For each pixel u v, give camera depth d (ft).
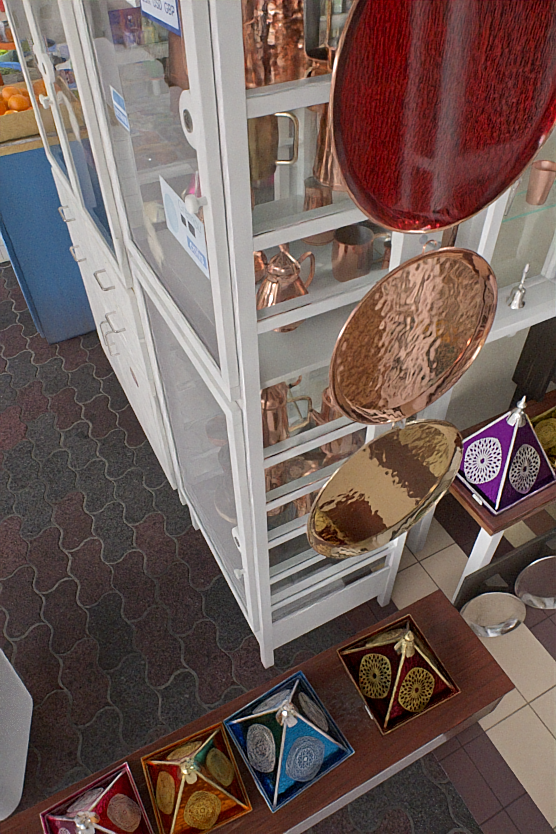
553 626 5.928
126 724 5.391
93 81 3.413
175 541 6.710
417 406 3.473
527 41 2.277
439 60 2.154
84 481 7.311
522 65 2.334
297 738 3.995
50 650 5.876
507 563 5.597
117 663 5.772
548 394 5.874
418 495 4.342
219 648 5.863
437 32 2.084
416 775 5.070
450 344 3.315
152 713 5.450
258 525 3.977
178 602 6.196
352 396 3.189
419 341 3.174
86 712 5.466
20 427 7.948
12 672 5.022
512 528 6.734
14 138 7.173
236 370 3.010
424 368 3.336
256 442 3.395
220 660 5.774
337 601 5.473
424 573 6.356
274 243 2.572
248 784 4.187
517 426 4.703
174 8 2.046
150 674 5.693
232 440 3.394
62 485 7.270
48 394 8.376
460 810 4.886
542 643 5.812
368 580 5.496
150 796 4.076
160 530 6.804
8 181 7.374
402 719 4.422
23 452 7.645
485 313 3.266
